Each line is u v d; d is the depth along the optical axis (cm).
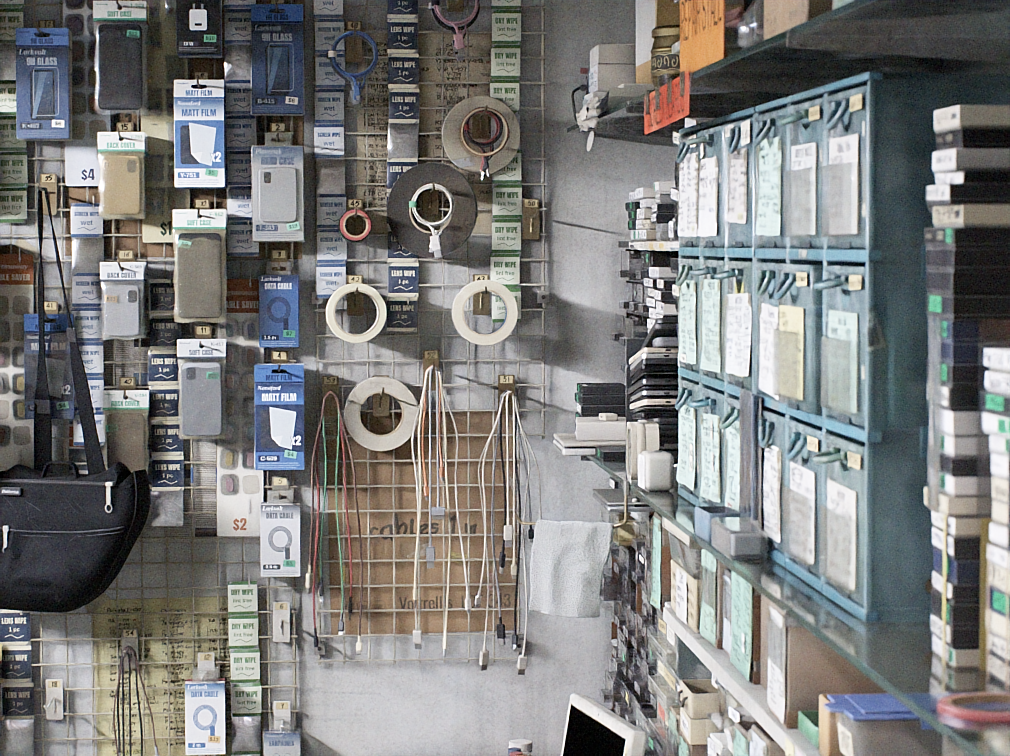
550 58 446.7
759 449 279.5
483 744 452.5
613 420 417.0
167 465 442.9
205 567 446.9
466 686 451.7
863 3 205.7
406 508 448.9
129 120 441.4
